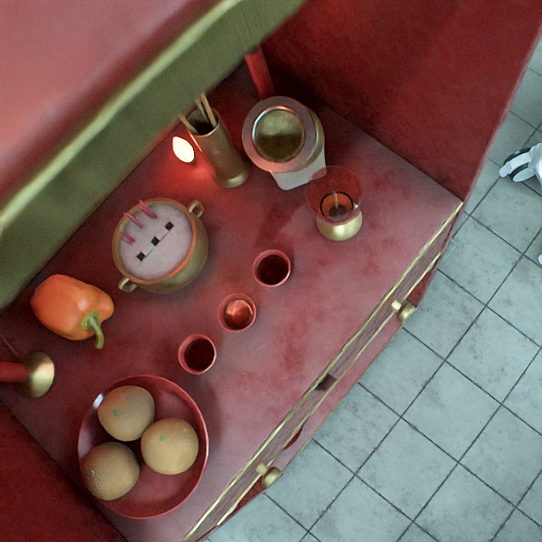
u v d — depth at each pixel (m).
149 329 0.571
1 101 0.071
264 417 0.539
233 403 0.545
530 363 1.316
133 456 0.478
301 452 1.266
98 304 0.542
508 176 1.479
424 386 1.308
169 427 0.469
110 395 0.473
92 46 0.074
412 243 0.594
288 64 0.624
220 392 0.548
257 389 0.549
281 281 0.553
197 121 0.534
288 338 0.565
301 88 0.660
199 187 0.624
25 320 0.578
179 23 0.080
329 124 0.645
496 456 1.248
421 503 1.220
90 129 0.075
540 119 1.535
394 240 0.595
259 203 0.614
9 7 0.077
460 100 0.443
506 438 1.261
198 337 0.541
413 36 0.411
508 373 1.310
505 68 0.368
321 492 1.235
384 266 0.586
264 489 1.027
